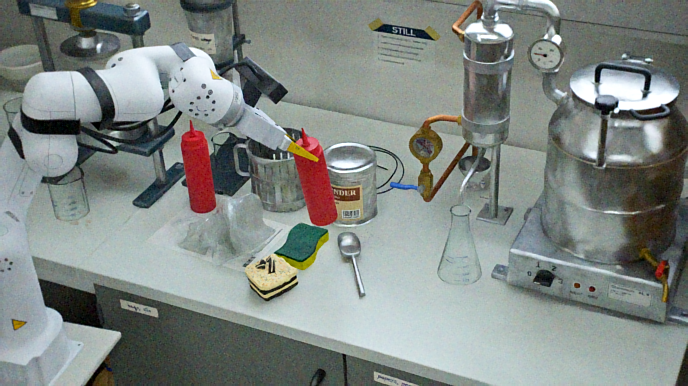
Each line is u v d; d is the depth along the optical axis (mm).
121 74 1631
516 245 1889
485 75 1825
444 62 2332
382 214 2145
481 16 1813
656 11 2025
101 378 2464
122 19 2026
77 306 2846
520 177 2240
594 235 1814
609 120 1729
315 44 2454
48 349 1794
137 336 2089
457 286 1944
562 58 1750
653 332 1823
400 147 2360
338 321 1874
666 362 1762
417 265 2000
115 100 1617
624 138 1722
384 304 1908
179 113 1722
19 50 2675
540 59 1770
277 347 1928
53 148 1628
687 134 1771
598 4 2065
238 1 2484
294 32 2462
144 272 2015
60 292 2766
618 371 1747
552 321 1854
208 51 2104
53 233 2134
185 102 1660
